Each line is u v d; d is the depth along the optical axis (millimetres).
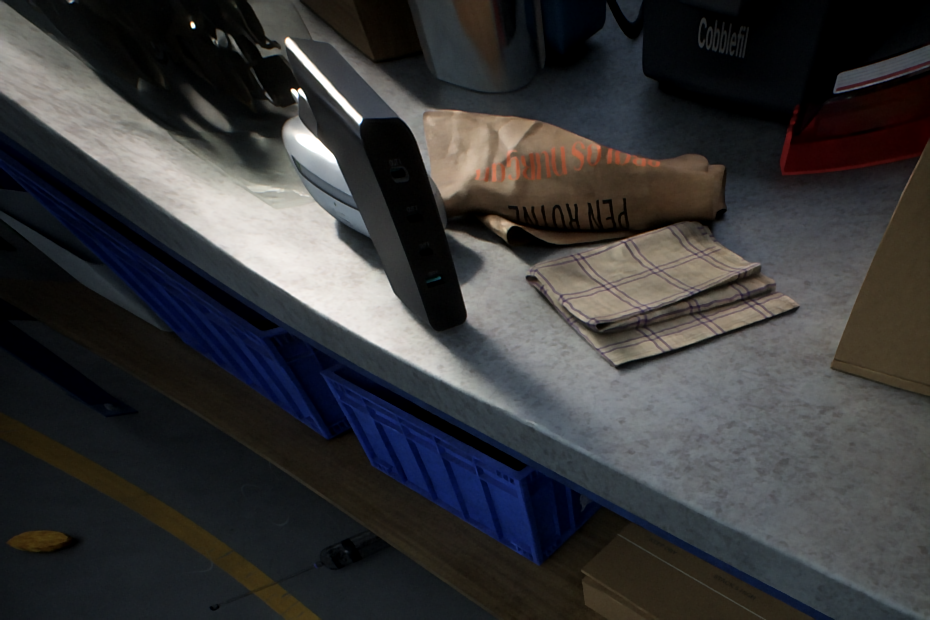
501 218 434
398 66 602
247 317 1455
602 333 352
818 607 255
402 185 308
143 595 1228
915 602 225
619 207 430
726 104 588
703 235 423
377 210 322
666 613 833
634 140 557
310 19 611
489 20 580
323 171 403
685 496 265
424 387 348
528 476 847
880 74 479
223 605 1212
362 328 362
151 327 1454
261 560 1291
